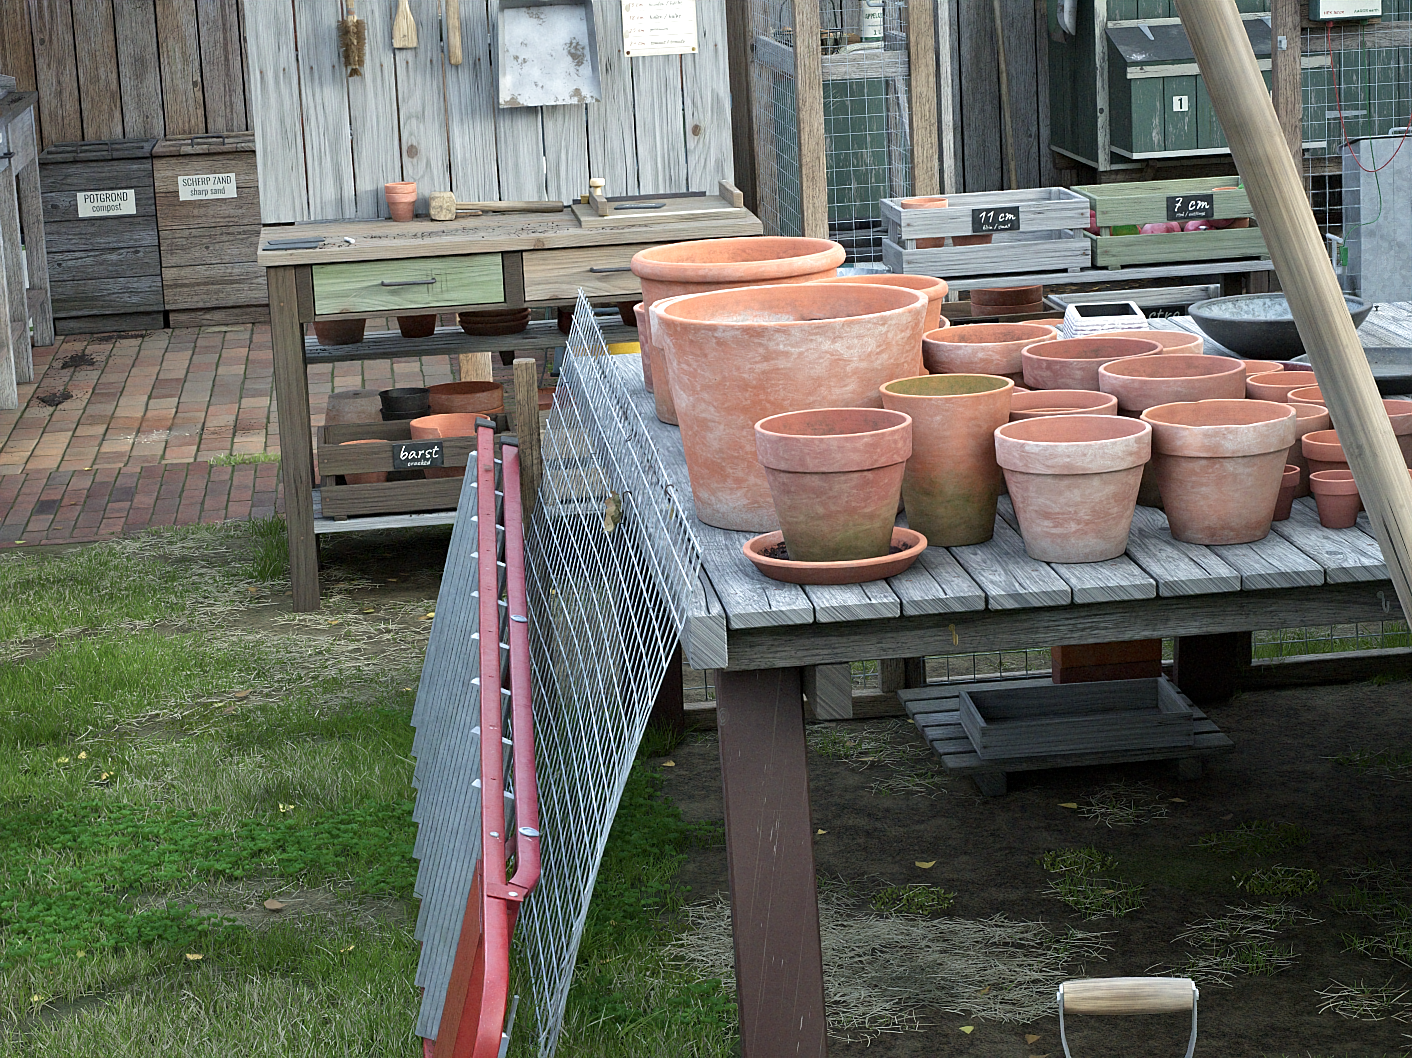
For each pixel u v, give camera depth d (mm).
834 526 4057
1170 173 11564
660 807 5523
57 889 5252
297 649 6845
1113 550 4128
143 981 4826
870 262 9536
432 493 7196
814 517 4058
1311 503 4401
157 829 5532
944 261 7481
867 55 9285
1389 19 11500
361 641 6905
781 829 4188
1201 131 11171
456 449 7182
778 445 4041
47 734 6244
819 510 4051
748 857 4184
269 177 7490
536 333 7777
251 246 11624
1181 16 1528
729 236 7117
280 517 8088
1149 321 6041
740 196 7237
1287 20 9374
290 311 7058
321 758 5956
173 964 4923
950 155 9398
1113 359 4522
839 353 4303
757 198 10433
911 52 9273
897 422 4145
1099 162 11494
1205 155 11547
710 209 7244
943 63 9342
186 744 6155
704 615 3955
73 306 11598
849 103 10484
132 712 6394
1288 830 5301
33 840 5541
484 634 4957
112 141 11871
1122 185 7762
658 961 4819
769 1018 4190
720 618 3957
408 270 7073
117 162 11514
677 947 4905
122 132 12002
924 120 9316
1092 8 11476
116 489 8726
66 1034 4614
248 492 8591
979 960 4772
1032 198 7746
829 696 4067
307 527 7157
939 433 4196
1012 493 4144
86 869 5333
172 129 12018
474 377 9120
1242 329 5488
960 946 4846
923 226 7459
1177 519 4198
